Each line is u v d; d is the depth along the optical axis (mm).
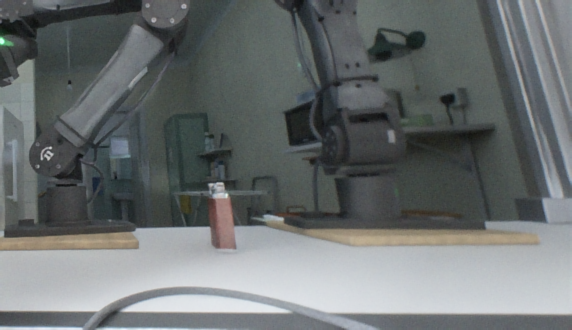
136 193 5553
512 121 1235
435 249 333
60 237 428
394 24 1672
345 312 183
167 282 250
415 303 193
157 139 5016
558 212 474
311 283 237
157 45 454
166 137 4892
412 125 1434
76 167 526
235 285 238
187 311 192
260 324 171
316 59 496
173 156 4532
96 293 230
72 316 190
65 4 518
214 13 3834
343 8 476
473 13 1330
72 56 4951
